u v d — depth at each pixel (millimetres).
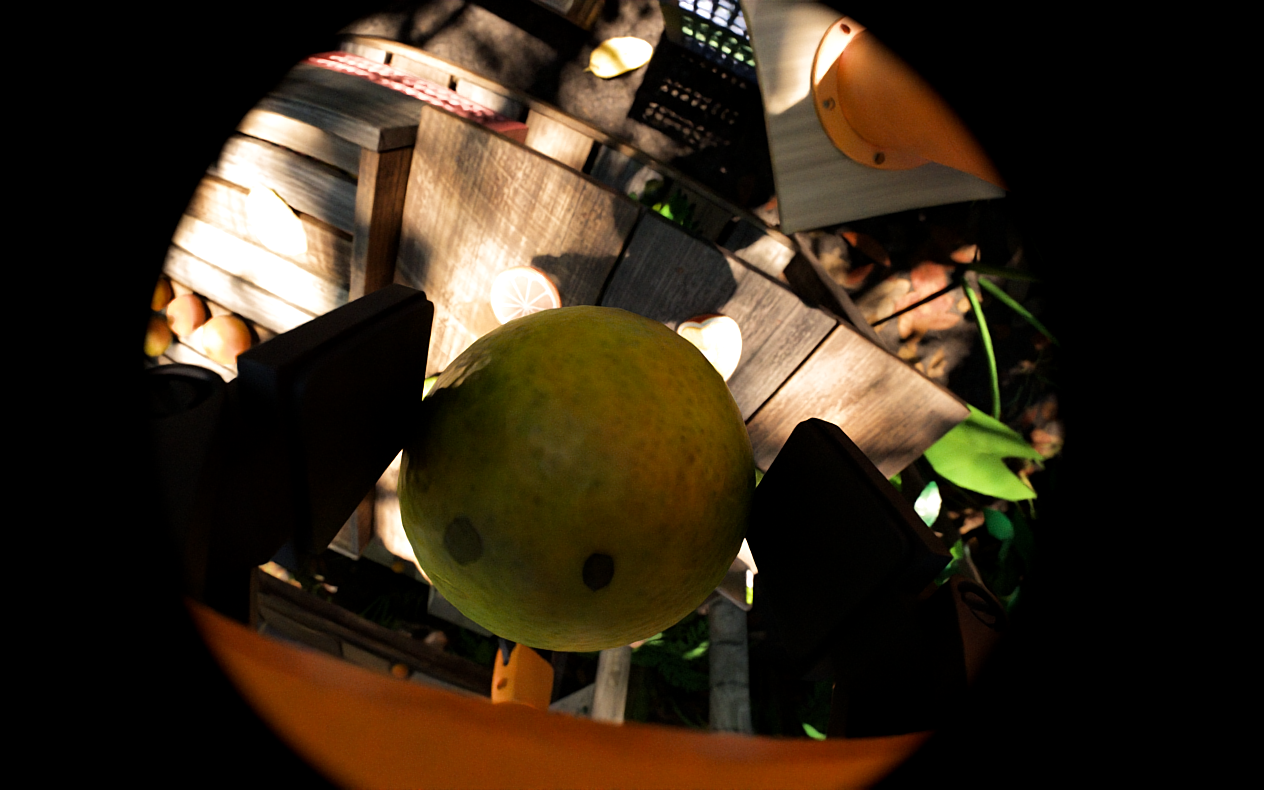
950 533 788
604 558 62
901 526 54
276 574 2848
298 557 51
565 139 770
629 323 76
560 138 770
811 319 378
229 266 482
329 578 2842
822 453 73
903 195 283
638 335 73
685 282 378
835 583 60
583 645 74
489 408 65
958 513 1241
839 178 286
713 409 72
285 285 488
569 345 69
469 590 69
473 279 414
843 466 67
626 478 61
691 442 67
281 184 402
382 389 61
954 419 411
